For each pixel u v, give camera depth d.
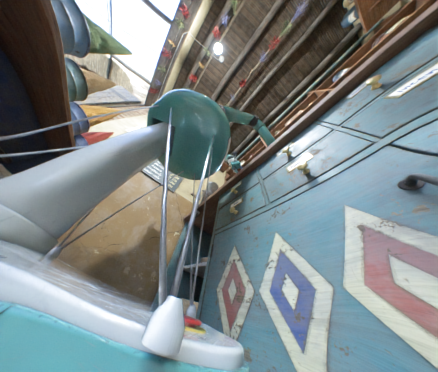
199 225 1.061
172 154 0.667
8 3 0.257
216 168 0.699
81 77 0.446
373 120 0.217
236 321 0.218
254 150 1.839
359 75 0.292
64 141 0.560
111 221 0.708
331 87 0.994
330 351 0.109
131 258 0.662
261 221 0.347
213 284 0.342
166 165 0.189
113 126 1.175
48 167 0.188
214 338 0.095
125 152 0.333
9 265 0.065
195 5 1.053
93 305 0.069
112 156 0.295
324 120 0.357
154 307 0.185
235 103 1.820
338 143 0.270
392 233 0.123
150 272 0.679
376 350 0.092
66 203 0.205
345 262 0.148
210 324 0.258
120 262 0.617
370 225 0.146
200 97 0.491
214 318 0.262
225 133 0.559
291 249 0.228
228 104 1.791
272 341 0.154
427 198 0.115
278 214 0.311
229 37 1.332
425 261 0.097
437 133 0.135
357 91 0.292
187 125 0.550
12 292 0.057
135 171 0.413
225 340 0.096
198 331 0.101
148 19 2.385
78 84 0.444
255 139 1.935
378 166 0.174
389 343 0.090
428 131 0.142
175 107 0.512
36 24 0.268
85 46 0.369
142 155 0.414
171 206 1.068
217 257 0.409
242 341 0.185
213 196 0.780
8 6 0.260
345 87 0.320
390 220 0.131
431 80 0.170
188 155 0.654
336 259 0.160
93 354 0.051
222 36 1.289
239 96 1.747
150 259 0.722
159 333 0.056
